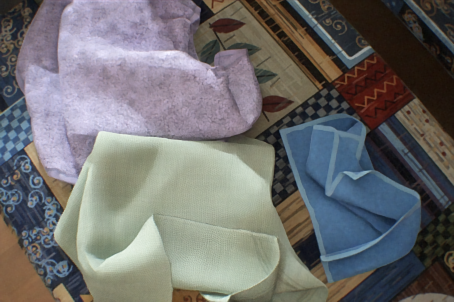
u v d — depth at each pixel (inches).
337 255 20.51
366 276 20.72
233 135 21.06
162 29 21.85
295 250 21.01
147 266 19.39
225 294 20.22
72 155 21.69
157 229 19.93
